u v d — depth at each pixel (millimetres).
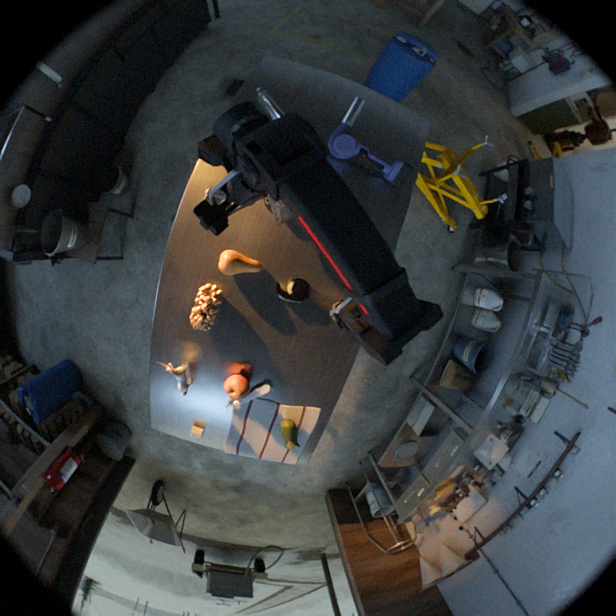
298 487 2009
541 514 584
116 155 930
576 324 700
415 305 208
